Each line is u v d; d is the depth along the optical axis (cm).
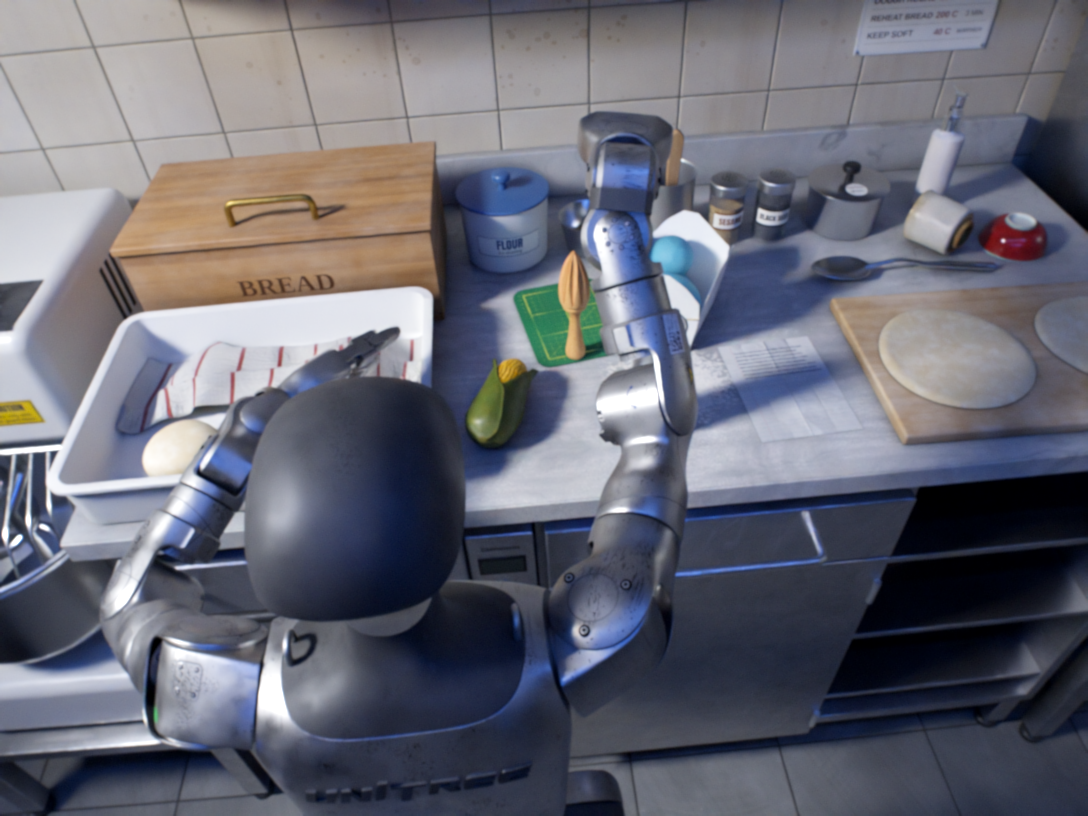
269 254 102.0
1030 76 129.3
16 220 118.8
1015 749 151.1
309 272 104.4
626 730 133.8
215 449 70.2
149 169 129.0
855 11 120.0
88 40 114.3
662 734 136.1
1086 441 89.7
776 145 132.1
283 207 104.7
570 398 98.8
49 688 120.8
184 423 91.8
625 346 60.9
